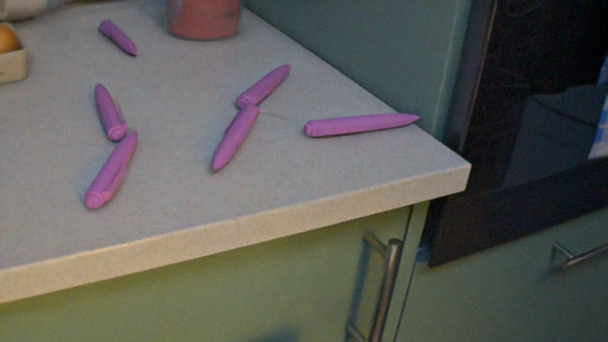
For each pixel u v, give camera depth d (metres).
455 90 0.598
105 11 0.848
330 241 0.601
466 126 0.577
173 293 0.541
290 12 0.801
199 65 0.710
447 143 0.623
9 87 0.630
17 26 0.782
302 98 0.659
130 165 0.525
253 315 0.605
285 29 0.820
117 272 0.448
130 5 0.875
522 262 0.802
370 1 0.656
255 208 0.490
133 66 0.695
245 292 0.583
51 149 0.535
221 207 0.487
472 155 0.601
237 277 0.568
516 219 0.699
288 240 0.573
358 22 0.682
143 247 0.448
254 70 0.710
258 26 0.835
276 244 0.569
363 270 0.648
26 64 0.639
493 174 0.633
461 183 0.583
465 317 0.805
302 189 0.517
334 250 0.610
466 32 0.568
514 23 0.536
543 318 0.930
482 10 0.544
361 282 0.657
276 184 0.520
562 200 0.729
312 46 0.773
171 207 0.481
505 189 0.658
